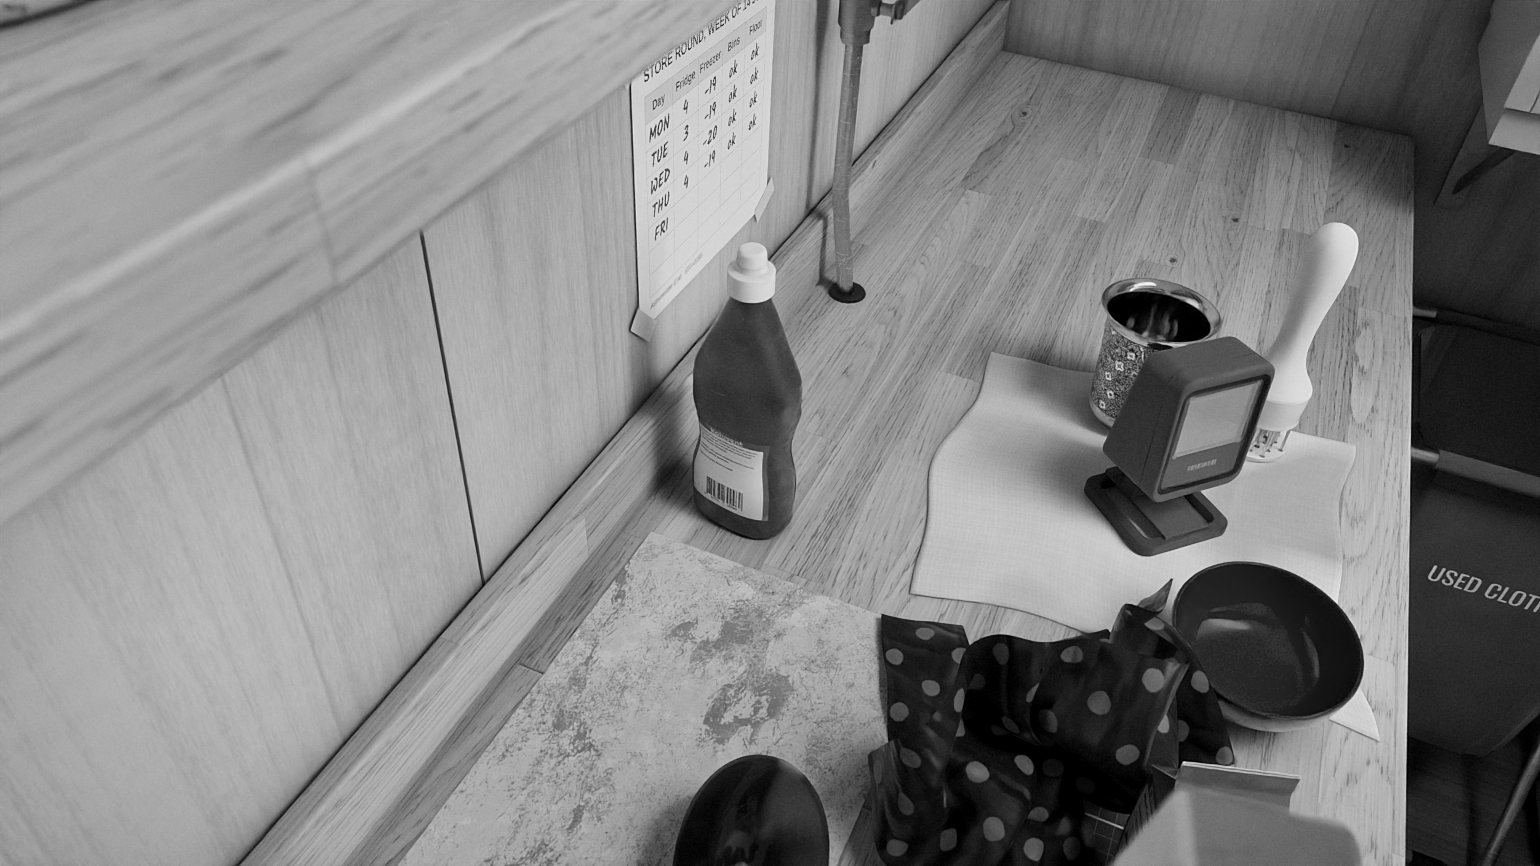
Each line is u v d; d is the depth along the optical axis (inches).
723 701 27.82
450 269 22.06
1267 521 33.86
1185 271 44.65
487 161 7.22
